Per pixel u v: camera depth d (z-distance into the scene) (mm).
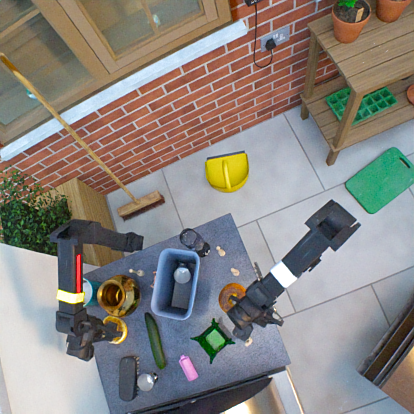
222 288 1094
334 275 1794
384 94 1667
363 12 1146
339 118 1684
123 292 1055
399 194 1749
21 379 816
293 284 1854
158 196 2109
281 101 1960
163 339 1118
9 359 808
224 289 1064
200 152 2211
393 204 1768
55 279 1157
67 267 810
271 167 2038
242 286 1062
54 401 894
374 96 1668
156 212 2217
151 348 1092
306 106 1815
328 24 1300
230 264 1103
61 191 2007
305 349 1759
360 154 1883
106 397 1135
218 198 2103
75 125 1589
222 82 1637
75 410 961
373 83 1191
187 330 1100
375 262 1738
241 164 2099
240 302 850
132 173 2210
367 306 1705
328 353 1717
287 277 717
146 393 1095
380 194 1777
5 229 1448
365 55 1222
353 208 1835
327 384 1683
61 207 1913
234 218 2044
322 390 1684
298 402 920
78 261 825
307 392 1706
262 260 1937
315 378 1709
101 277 1241
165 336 1118
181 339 1099
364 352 1660
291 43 1510
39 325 975
